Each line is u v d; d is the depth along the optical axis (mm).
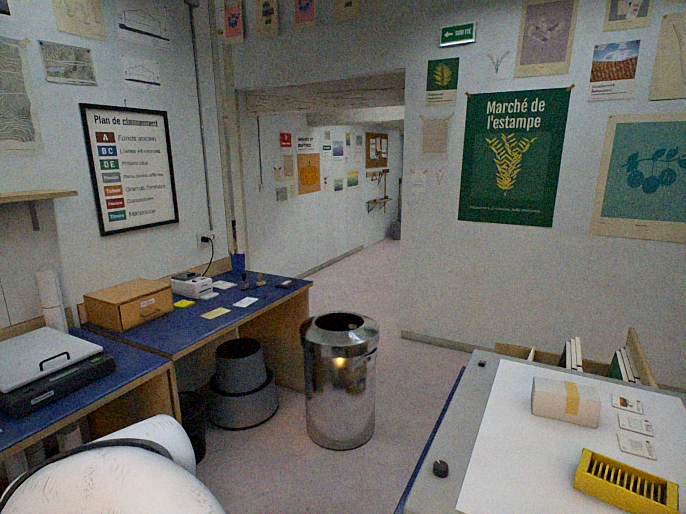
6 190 1511
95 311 1743
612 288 2478
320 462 1979
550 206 2539
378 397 2498
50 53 1585
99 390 1275
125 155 1898
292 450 2063
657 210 2280
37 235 1619
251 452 2053
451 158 2772
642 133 2235
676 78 2114
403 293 3191
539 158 2509
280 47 3229
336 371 1932
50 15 1571
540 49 2377
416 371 2787
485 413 795
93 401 1219
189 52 2156
